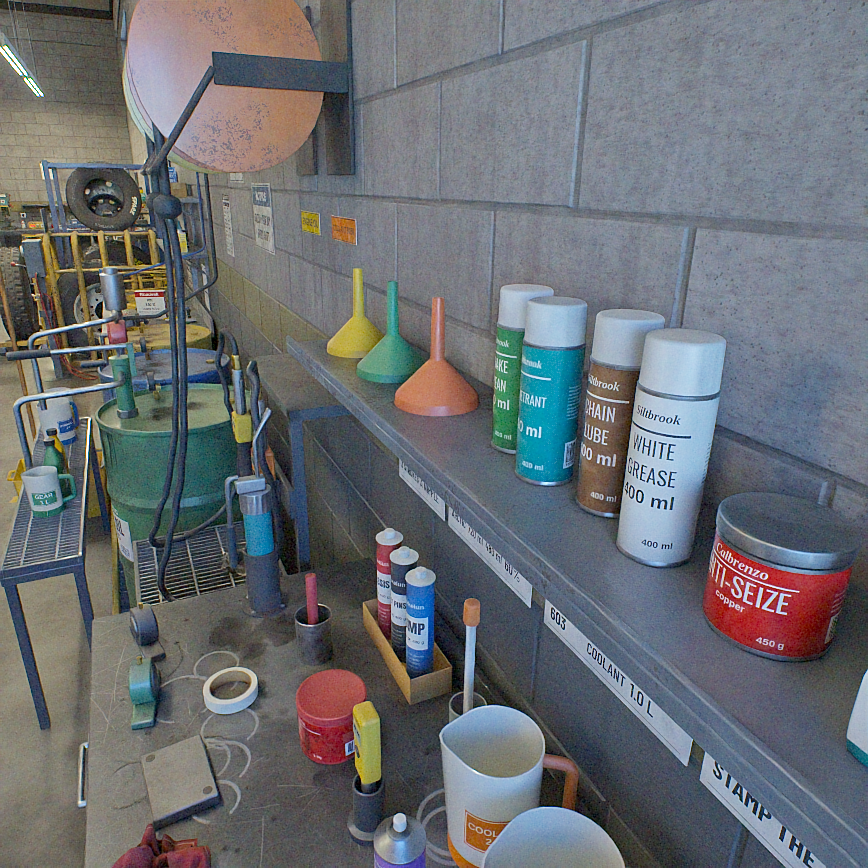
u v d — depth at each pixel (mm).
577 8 774
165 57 1326
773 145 574
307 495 2522
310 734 1108
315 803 1053
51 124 12652
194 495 2355
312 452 2345
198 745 1130
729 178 619
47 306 6175
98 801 1051
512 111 925
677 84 659
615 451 634
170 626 1465
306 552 1779
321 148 1756
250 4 1357
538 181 891
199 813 1033
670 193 687
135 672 1206
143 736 1175
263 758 1133
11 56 7909
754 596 457
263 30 1382
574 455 735
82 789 1175
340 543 2159
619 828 931
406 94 1231
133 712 1208
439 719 1221
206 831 1005
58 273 6894
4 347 7150
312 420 2276
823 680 447
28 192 12848
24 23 11996
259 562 1464
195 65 1352
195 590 1902
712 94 623
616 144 749
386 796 1066
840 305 538
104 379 2890
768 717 415
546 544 611
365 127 1443
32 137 12591
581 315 670
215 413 2480
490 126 982
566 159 830
